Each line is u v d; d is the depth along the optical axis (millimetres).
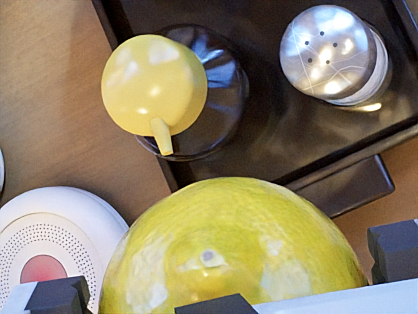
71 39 411
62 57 413
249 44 369
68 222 380
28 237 388
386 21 346
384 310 104
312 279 142
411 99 342
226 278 134
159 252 146
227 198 151
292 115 361
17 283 390
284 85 363
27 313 147
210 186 155
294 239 145
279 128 364
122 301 146
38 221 386
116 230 375
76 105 409
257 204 149
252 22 369
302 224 148
